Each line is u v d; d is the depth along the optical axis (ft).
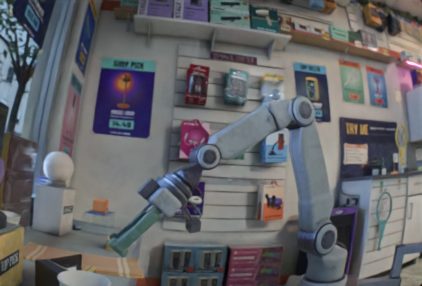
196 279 5.275
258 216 5.947
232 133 1.714
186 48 7.359
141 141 6.686
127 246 1.338
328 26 7.888
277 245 5.576
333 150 6.718
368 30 7.915
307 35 7.144
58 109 5.472
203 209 6.196
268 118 1.787
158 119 6.853
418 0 7.240
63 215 3.299
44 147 5.095
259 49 7.503
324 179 1.742
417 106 6.600
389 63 7.309
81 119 6.790
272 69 7.278
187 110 6.879
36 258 2.065
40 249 2.391
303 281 1.613
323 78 7.321
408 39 7.994
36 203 3.306
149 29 7.024
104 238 3.543
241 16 6.974
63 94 5.566
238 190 6.341
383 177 5.028
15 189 2.815
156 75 7.178
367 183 5.241
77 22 6.057
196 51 7.344
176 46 7.432
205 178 6.403
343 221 5.038
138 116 6.843
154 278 5.702
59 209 3.269
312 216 1.643
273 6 7.901
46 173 3.476
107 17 7.637
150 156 6.589
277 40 6.993
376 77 7.435
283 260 5.845
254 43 7.334
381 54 7.177
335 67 7.460
